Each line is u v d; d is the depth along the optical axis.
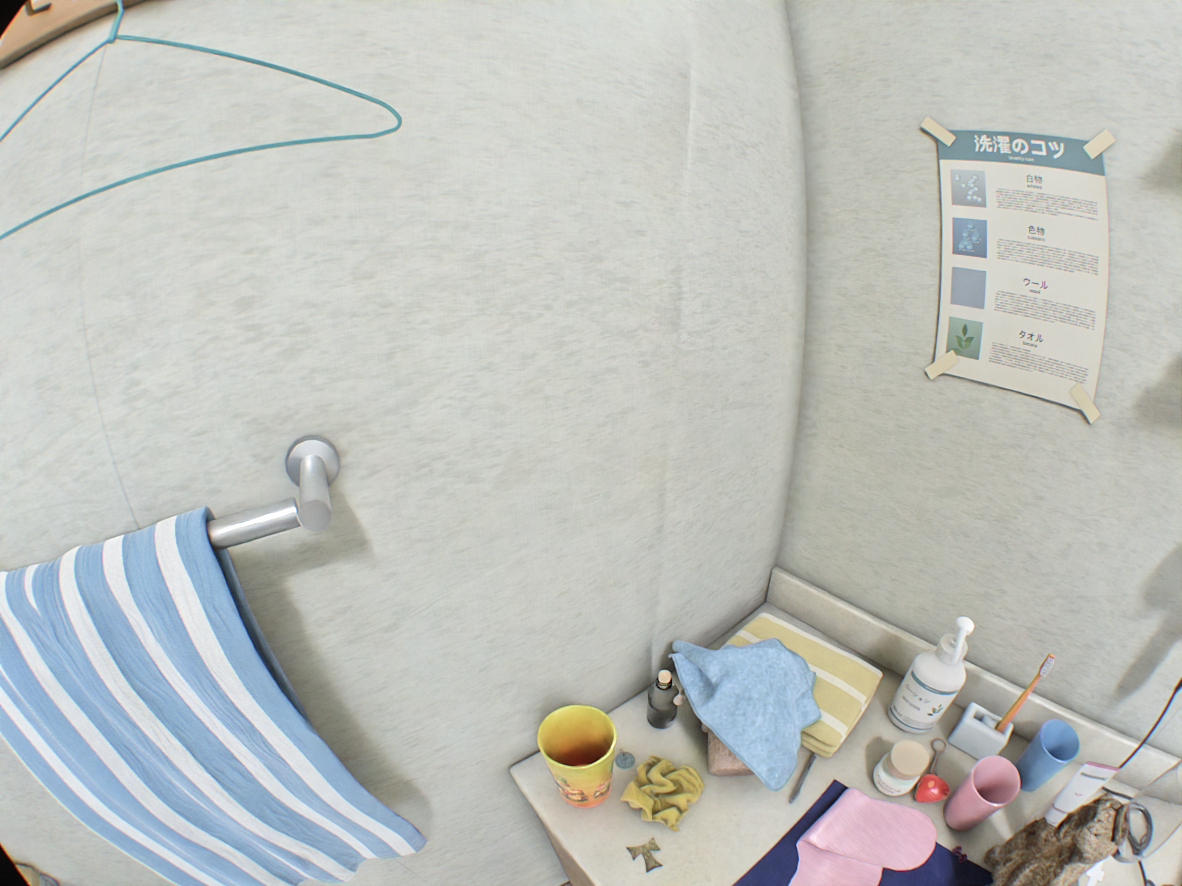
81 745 0.081
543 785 0.421
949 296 0.389
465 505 0.334
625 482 0.433
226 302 0.192
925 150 0.349
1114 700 0.220
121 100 0.090
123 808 0.098
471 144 0.255
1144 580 0.212
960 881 0.192
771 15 0.380
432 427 0.302
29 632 0.071
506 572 0.375
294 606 0.262
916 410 0.463
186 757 0.138
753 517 0.612
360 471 0.276
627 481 0.435
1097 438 0.268
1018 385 0.342
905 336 0.452
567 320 0.346
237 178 0.171
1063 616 0.310
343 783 0.220
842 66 0.380
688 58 0.333
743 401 0.519
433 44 0.209
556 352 0.348
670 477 0.473
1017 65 0.203
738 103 0.389
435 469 0.311
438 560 0.331
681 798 0.379
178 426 0.188
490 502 0.347
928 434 0.455
